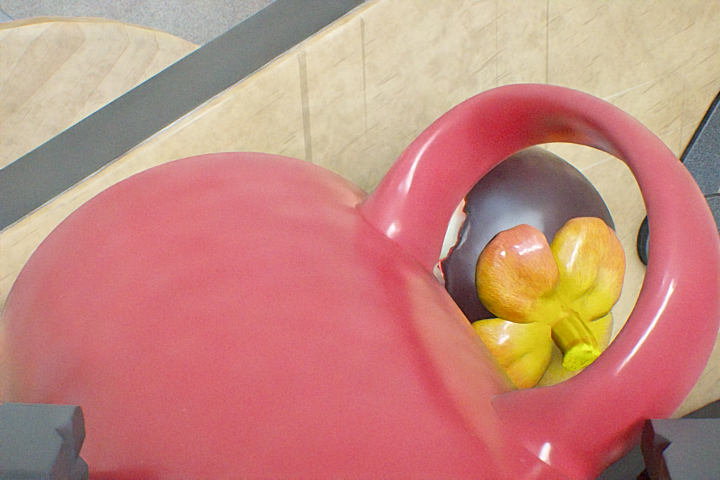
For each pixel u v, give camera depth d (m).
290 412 0.162
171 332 0.183
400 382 0.169
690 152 0.361
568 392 0.166
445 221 0.223
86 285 0.203
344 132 0.299
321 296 0.185
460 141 0.219
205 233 0.201
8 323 0.221
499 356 0.274
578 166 0.343
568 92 0.198
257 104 0.285
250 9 1.147
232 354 0.174
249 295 0.185
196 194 0.212
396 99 0.304
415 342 0.180
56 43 0.575
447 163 0.221
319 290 0.187
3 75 0.568
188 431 0.165
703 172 0.366
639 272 0.370
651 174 0.176
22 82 0.573
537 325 0.277
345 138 0.300
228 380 0.170
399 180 0.218
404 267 0.206
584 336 0.274
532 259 0.270
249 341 0.176
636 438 0.168
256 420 0.162
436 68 0.307
